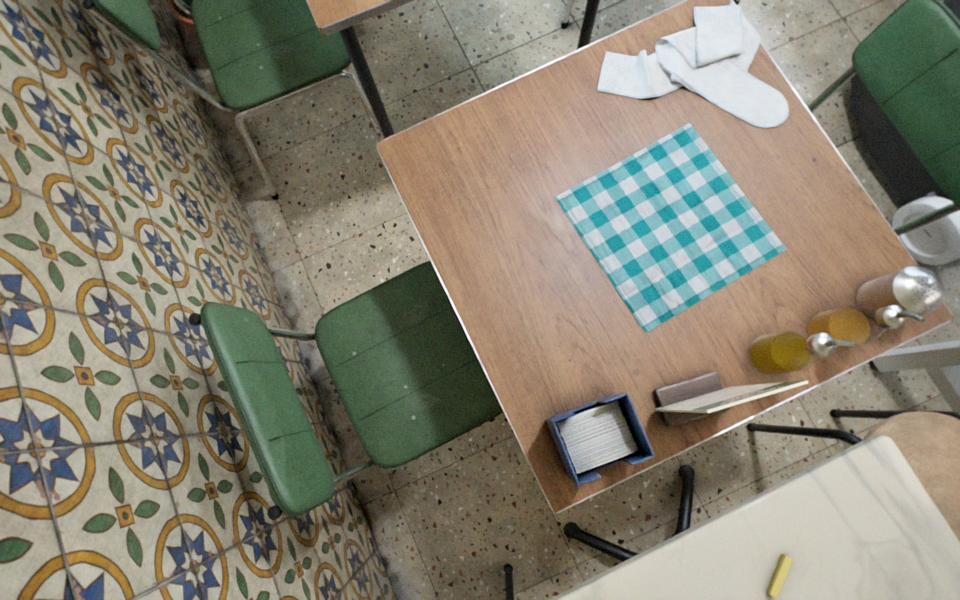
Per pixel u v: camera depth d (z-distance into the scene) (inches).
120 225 36.96
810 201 32.87
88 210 34.07
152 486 28.44
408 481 59.31
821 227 32.50
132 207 39.69
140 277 36.46
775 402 30.62
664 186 33.60
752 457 57.51
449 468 59.31
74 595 21.32
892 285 28.48
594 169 34.20
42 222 29.35
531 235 33.58
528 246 33.45
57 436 23.96
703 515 56.66
